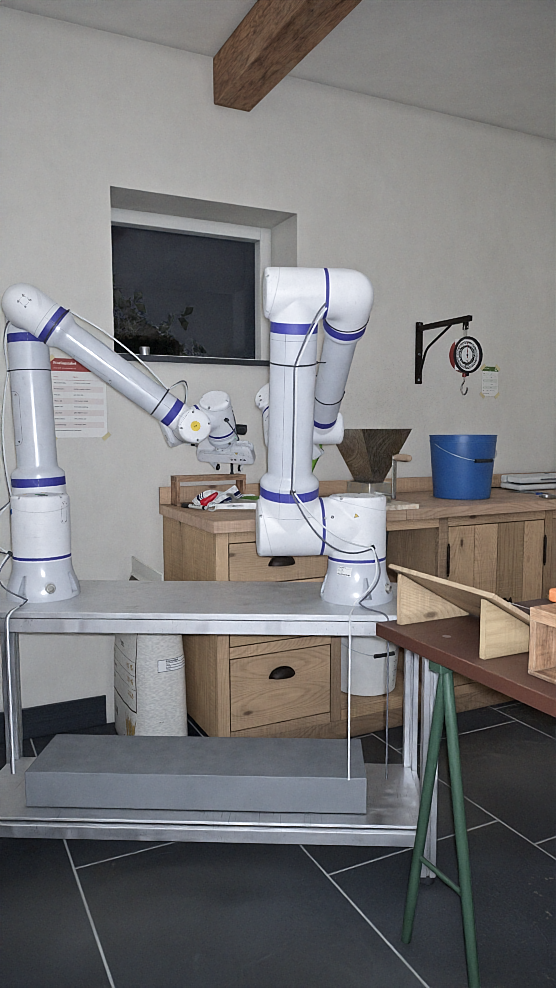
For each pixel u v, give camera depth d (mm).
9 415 2609
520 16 2546
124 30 2631
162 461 2881
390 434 2693
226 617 1801
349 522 1877
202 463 2958
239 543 2408
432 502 2933
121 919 1725
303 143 3029
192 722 2883
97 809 1942
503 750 2627
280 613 1803
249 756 2034
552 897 1803
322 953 1612
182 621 1809
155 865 1938
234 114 2883
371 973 1552
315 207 3081
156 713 2501
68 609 1847
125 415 2798
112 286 2731
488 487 3072
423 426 3442
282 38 2357
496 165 3494
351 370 3235
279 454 1814
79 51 2602
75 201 2643
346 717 2666
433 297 3399
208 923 1710
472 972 1418
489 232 3512
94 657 2831
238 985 1520
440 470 3078
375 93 3129
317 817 1899
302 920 1720
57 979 1537
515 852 1995
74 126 2618
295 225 3065
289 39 2363
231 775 1922
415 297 3353
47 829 1883
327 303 1688
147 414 2836
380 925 1702
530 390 3726
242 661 2452
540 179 3626
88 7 2487
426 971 1558
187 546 2634
